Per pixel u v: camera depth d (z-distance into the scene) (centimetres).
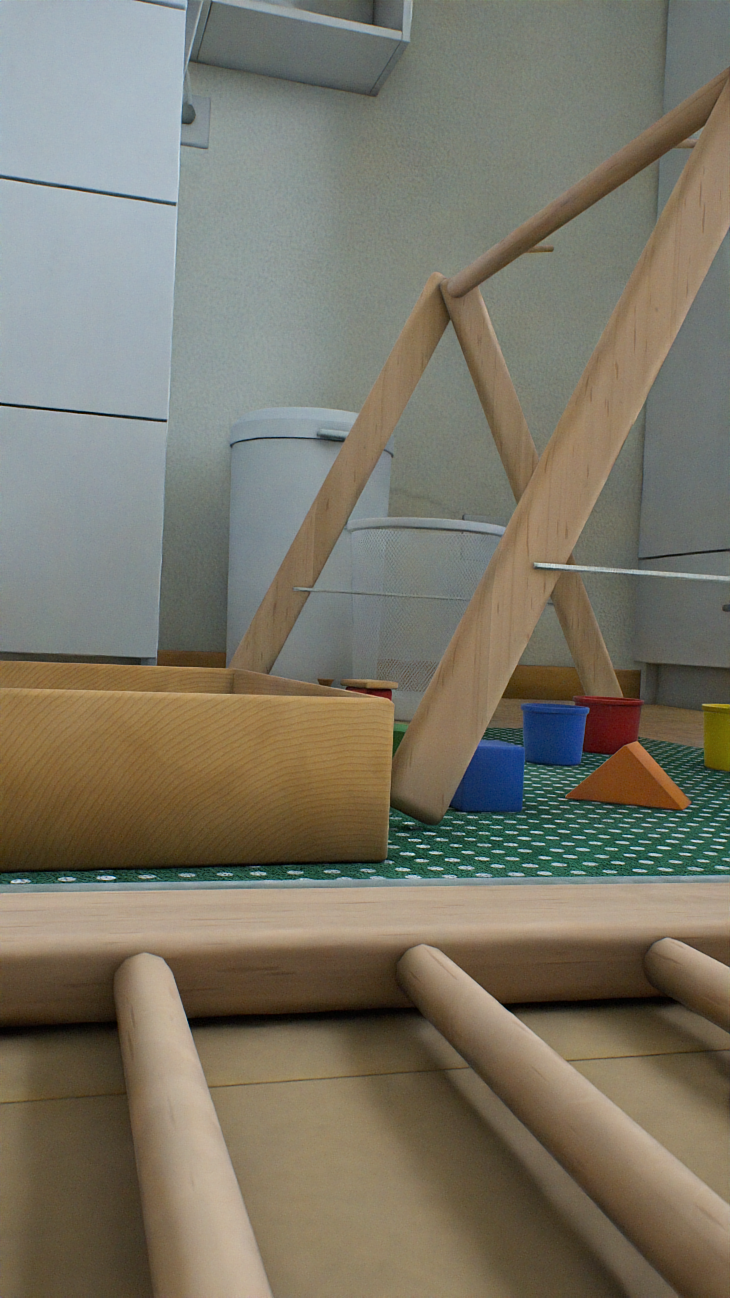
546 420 213.4
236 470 175.4
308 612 169.4
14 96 118.7
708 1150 23.2
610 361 62.2
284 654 169.7
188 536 195.1
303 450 168.6
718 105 64.4
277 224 198.1
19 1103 23.8
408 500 206.2
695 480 198.0
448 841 57.1
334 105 200.5
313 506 113.1
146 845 47.1
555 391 213.8
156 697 47.1
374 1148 22.5
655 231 63.4
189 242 193.9
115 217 121.9
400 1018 30.1
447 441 208.0
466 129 207.5
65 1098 24.1
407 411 205.7
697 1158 22.8
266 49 187.8
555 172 212.6
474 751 60.4
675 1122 24.4
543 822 64.6
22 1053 26.5
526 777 85.5
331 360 201.5
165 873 46.7
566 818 66.5
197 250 194.4
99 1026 28.5
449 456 208.2
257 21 179.3
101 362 121.8
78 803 46.1
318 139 199.8
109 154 121.6
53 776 45.7
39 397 120.1
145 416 123.3
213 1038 28.0
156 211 123.1
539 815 67.1
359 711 50.2
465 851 54.6
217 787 48.1
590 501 62.1
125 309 122.4
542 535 61.2
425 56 204.9
